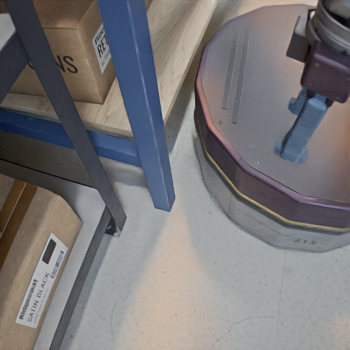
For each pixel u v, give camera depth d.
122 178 0.917
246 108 0.673
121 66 0.468
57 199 0.598
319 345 0.709
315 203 0.584
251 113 0.667
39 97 0.742
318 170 0.608
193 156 0.934
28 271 0.549
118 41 0.428
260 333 0.734
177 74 0.744
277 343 0.720
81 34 0.564
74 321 0.765
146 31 0.441
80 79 0.661
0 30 0.347
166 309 0.770
